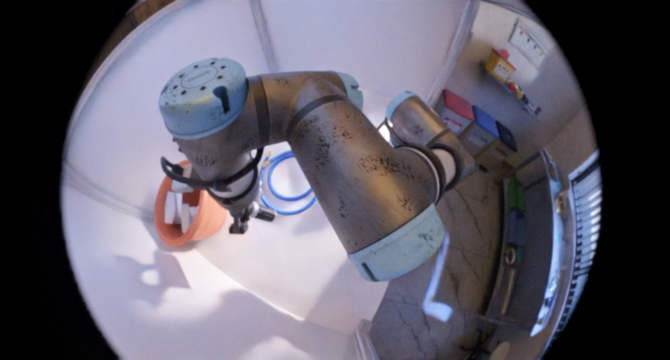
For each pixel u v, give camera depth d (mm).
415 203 78
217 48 452
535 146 944
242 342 224
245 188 182
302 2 418
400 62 593
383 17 411
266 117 102
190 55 354
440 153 162
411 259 69
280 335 321
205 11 249
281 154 678
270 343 268
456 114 1174
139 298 116
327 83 113
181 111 56
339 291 515
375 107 786
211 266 515
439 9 261
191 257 466
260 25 539
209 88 63
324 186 94
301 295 511
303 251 565
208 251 558
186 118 60
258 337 271
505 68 547
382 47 557
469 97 1177
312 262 552
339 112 97
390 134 296
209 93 62
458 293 1109
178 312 182
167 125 63
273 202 627
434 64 514
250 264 547
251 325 308
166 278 250
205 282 379
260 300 479
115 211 229
